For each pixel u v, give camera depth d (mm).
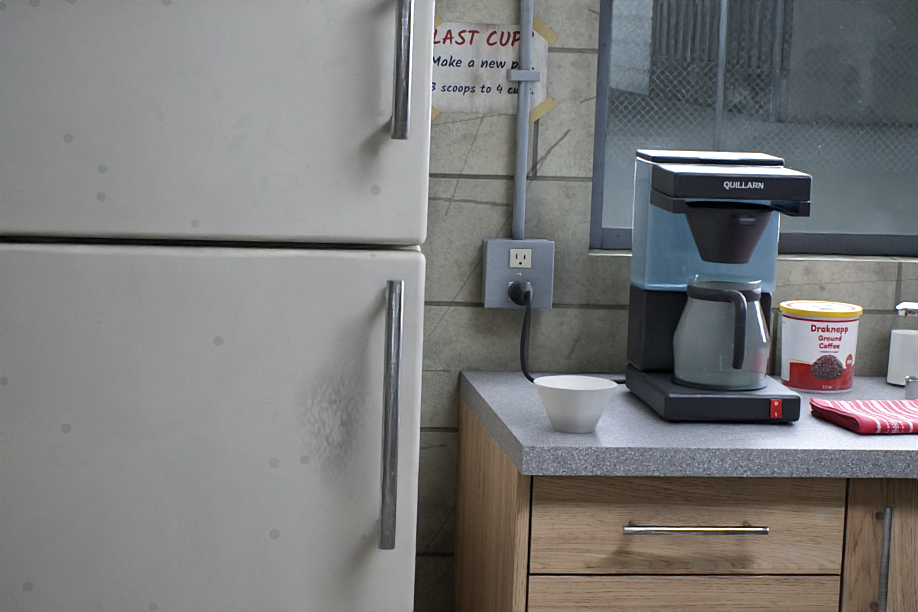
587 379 3244
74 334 2872
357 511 2952
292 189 2886
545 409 3191
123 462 2902
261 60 2859
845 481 3182
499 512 3261
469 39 3612
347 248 2936
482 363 3685
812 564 3192
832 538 3191
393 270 2917
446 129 3627
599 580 3153
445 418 3689
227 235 2883
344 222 2900
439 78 3614
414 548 2974
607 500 3139
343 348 2921
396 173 2901
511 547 3152
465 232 3653
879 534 3199
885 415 3349
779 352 3751
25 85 2824
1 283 2852
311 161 2884
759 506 3170
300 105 2873
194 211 2872
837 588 3202
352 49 2873
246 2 2847
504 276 3614
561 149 3657
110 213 2859
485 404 3411
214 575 2937
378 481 2950
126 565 2920
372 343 2926
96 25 2826
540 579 3141
